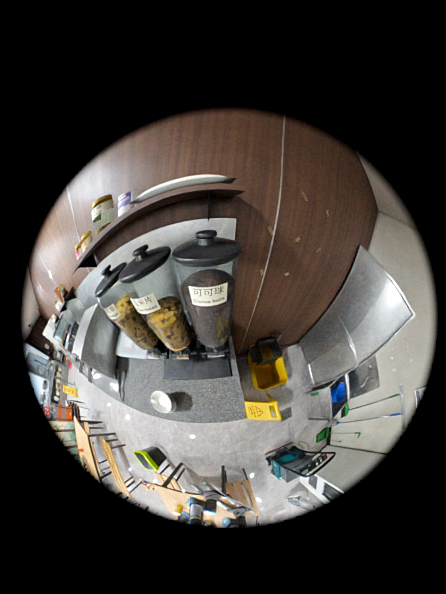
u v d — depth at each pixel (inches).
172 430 29.81
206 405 17.83
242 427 36.10
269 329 41.09
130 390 15.50
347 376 27.76
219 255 5.35
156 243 12.45
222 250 5.72
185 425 34.00
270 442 27.46
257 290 25.19
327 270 21.25
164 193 3.61
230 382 21.30
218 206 10.33
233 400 18.90
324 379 36.02
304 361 58.18
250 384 51.31
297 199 7.78
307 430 26.93
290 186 5.60
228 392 19.95
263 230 14.27
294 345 65.12
